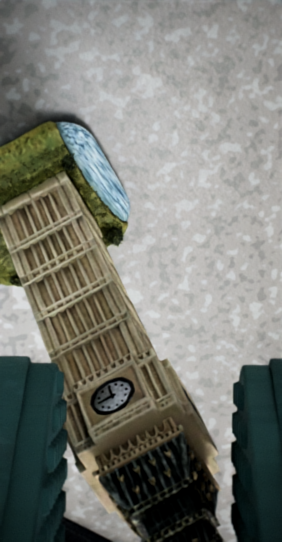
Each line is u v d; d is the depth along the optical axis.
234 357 0.282
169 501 0.188
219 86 0.251
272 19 0.246
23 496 0.159
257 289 0.275
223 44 0.247
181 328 0.275
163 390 0.197
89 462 0.196
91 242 0.228
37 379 0.181
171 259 0.266
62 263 0.227
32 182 0.243
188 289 0.271
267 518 0.156
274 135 0.258
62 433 0.189
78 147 0.244
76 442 0.197
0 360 0.185
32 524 0.155
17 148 0.243
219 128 0.255
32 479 0.162
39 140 0.243
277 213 0.267
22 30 0.236
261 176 0.262
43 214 0.239
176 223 0.263
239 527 0.175
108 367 0.203
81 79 0.243
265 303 0.277
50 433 0.175
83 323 0.215
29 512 0.157
